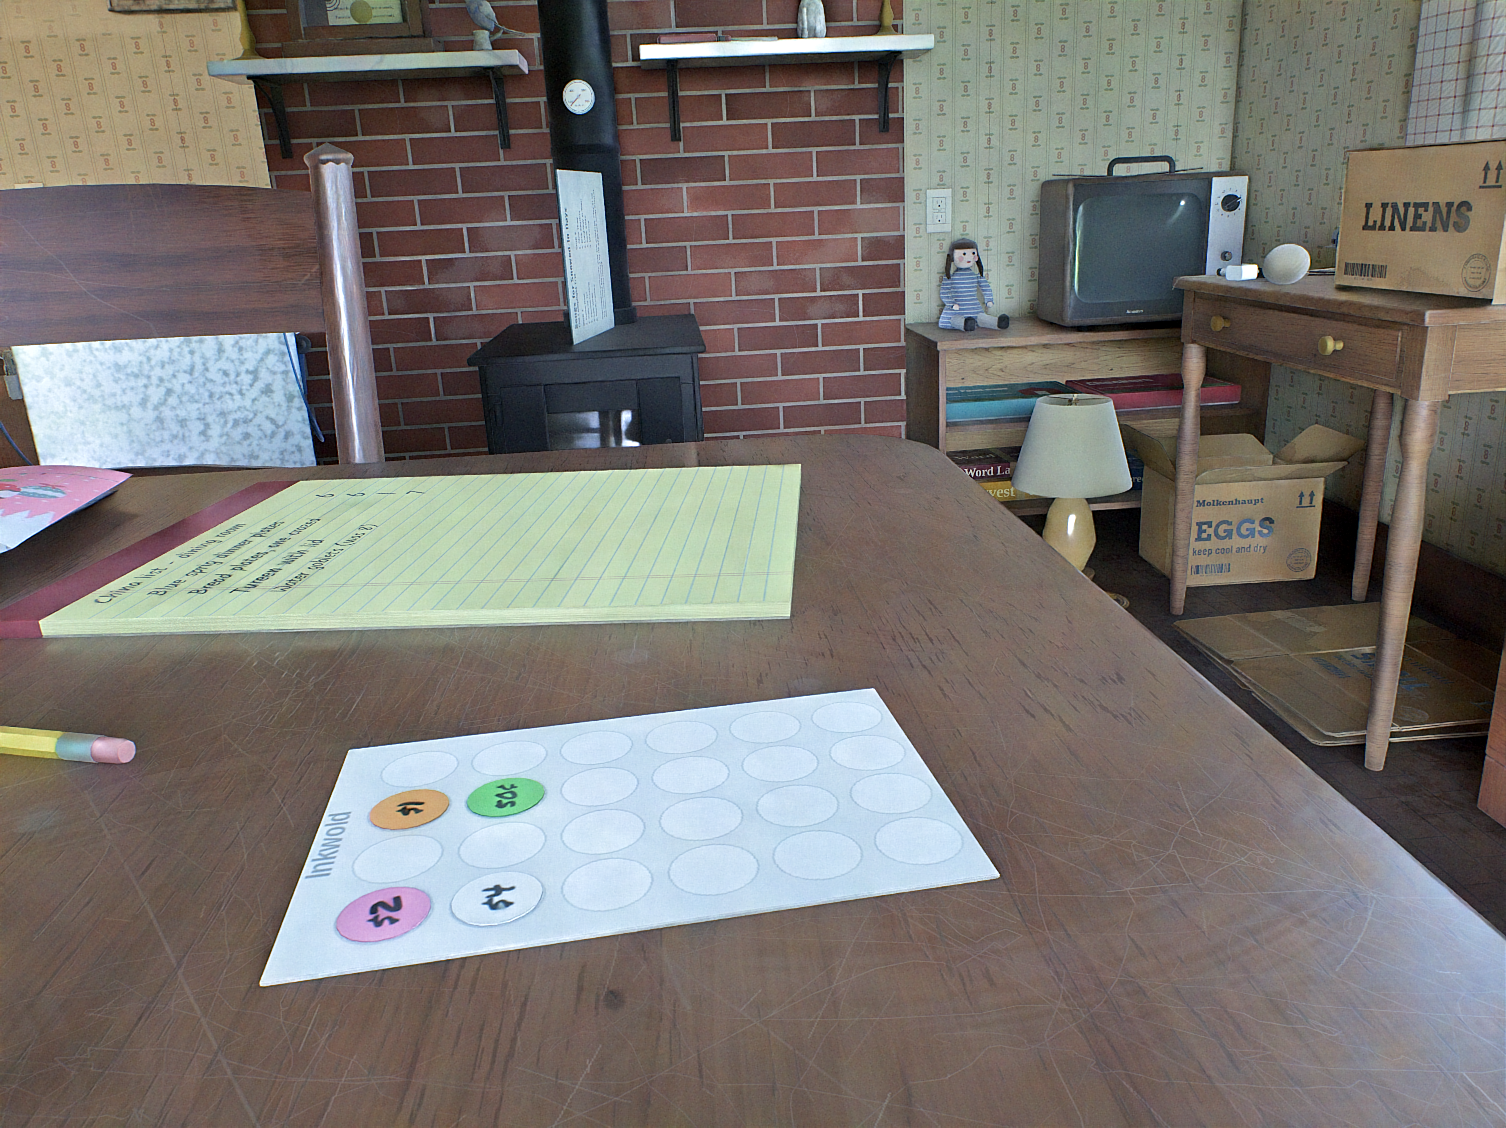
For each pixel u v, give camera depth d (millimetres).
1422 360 1573
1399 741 1849
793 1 2599
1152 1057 188
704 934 226
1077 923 223
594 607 397
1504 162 1520
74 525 570
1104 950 215
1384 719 1748
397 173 2634
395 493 574
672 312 2787
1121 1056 189
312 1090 190
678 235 2733
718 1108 182
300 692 352
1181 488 2373
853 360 2863
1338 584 2599
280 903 243
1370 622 2296
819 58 2562
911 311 3187
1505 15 1968
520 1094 187
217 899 245
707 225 2732
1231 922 221
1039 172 3103
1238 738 294
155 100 2854
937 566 443
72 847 269
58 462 1974
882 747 296
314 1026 205
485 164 2645
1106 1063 187
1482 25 2010
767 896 235
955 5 2955
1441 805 1673
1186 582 2623
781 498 529
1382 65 2461
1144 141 3103
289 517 538
